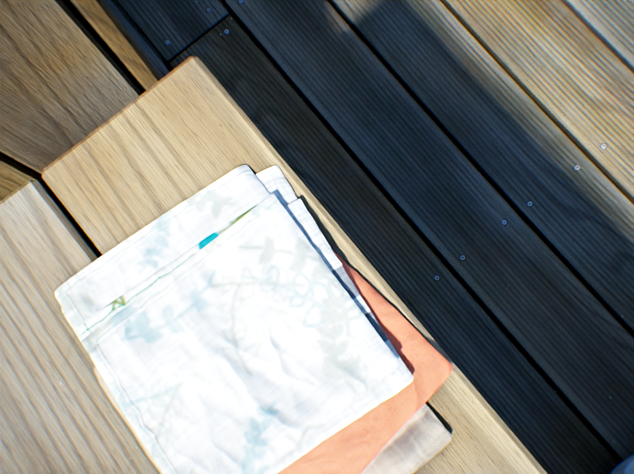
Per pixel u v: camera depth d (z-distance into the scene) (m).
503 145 1.277
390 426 0.368
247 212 0.396
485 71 1.301
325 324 0.374
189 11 1.362
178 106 0.419
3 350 0.402
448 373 0.377
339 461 0.367
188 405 0.372
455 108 1.294
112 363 0.384
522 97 1.289
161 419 0.373
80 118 0.568
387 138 1.294
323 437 0.366
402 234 1.265
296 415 0.362
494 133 1.282
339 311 0.374
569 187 1.256
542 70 1.294
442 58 1.311
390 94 1.307
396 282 1.252
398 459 0.370
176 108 0.418
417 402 0.371
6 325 0.405
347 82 1.317
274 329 0.376
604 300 1.224
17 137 0.535
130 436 0.390
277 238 0.387
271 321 0.377
